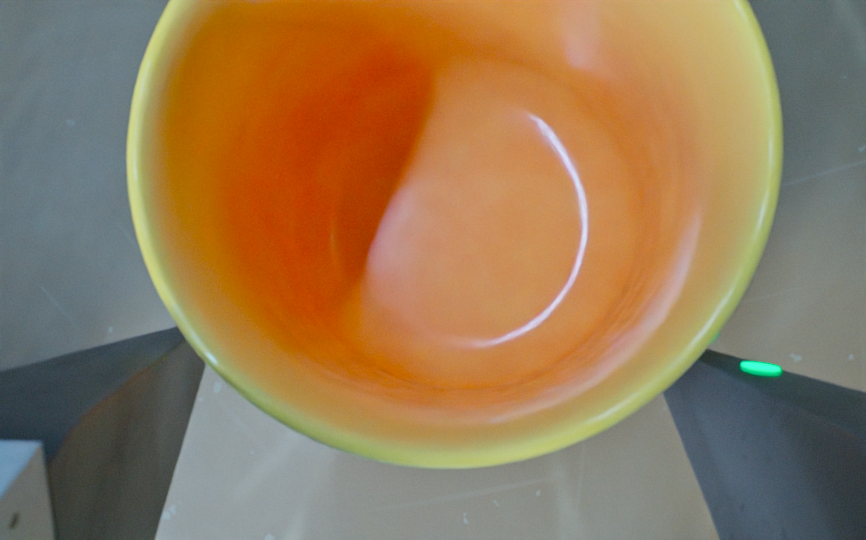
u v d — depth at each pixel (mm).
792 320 178
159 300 194
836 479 80
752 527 97
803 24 186
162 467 100
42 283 197
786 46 186
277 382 106
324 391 111
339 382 121
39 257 198
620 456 178
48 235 198
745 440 99
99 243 197
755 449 97
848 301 177
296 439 186
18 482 59
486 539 179
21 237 199
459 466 99
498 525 179
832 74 184
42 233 199
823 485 82
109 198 198
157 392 96
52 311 196
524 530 178
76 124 201
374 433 103
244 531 185
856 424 82
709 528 175
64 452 67
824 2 186
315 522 183
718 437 107
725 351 179
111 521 81
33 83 204
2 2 208
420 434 104
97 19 204
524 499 179
